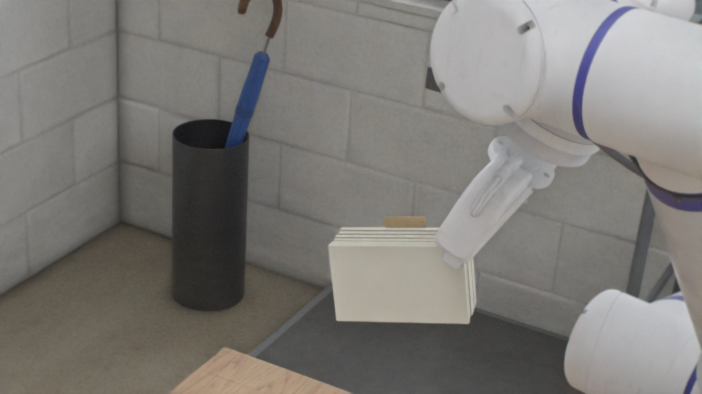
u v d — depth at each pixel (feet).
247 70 11.458
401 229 4.053
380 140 11.062
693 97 2.775
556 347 10.313
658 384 4.447
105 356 10.746
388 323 10.475
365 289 4.000
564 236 10.549
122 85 12.220
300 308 11.626
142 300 11.578
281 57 11.238
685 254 3.321
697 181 2.993
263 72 10.918
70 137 11.792
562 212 10.478
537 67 2.958
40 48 11.092
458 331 10.434
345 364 9.902
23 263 11.665
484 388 9.732
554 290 10.786
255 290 11.860
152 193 12.540
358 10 10.701
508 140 3.794
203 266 11.269
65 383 10.368
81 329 11.091
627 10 2.975
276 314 11.509
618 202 10.209
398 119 10.898
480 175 3.533
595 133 2.987
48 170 11.632
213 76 11.667
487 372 9.929
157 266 12.141
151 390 10.355
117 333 11.070
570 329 10.845
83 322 11.192
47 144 11.521
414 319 3.993
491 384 9.786
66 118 11.665
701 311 3.581
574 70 2.942
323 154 11.415
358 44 10.816
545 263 10.730
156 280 11.909
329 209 11.588
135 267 12.099
